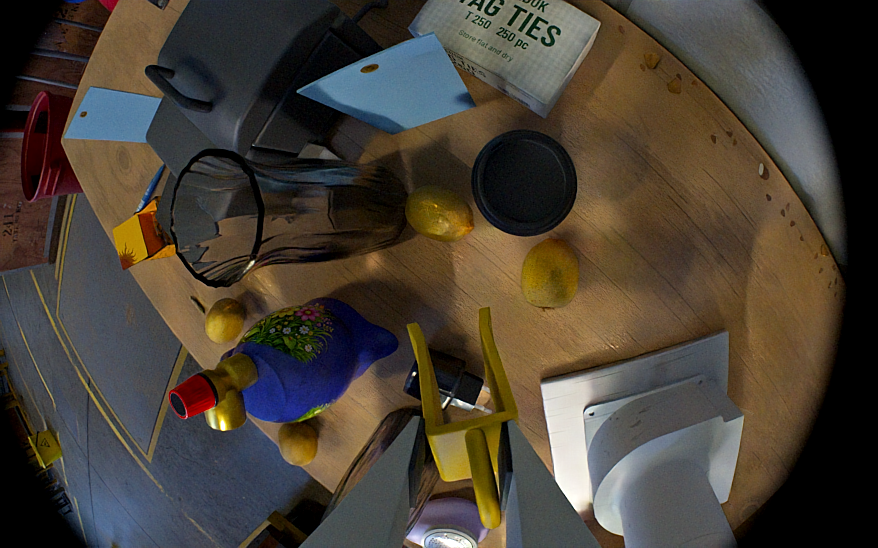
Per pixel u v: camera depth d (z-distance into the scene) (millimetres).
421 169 344
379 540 79
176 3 407
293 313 319
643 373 298
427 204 299
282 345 283
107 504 2871
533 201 221
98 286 1970
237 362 261
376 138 351
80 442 2702
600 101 290
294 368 277
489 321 193
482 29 263
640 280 301
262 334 289
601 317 316
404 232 356
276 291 405
